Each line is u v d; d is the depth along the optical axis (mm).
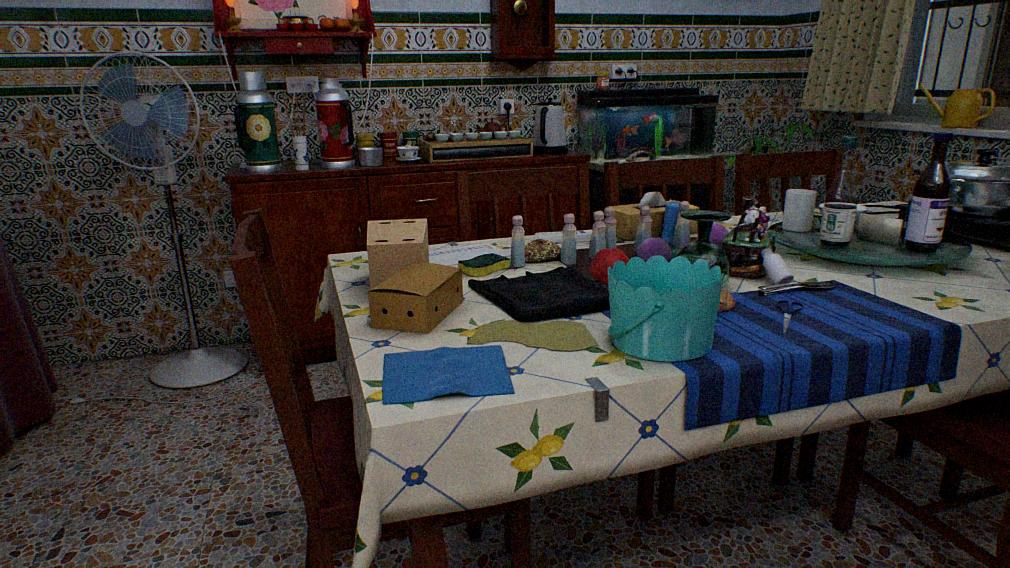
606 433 963
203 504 1905
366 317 1236
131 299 2872
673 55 3331
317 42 2613
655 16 3239
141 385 2655
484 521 1811
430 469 885
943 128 2652
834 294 1313
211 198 2851
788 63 3456
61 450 2197
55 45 2516
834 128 3214
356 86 2900
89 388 2637
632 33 3228
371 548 860
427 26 2918
